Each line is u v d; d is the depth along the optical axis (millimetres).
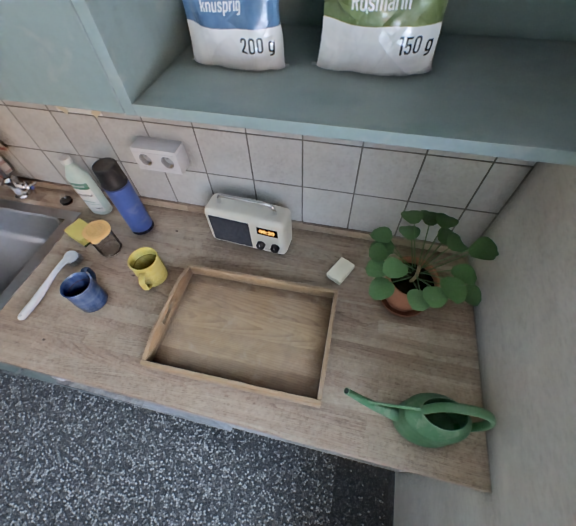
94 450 1507
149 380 792
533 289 633
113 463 1474
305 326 854
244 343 831
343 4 397
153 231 1075
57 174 1139
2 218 1220
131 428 1556
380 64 443
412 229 810
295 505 1367
